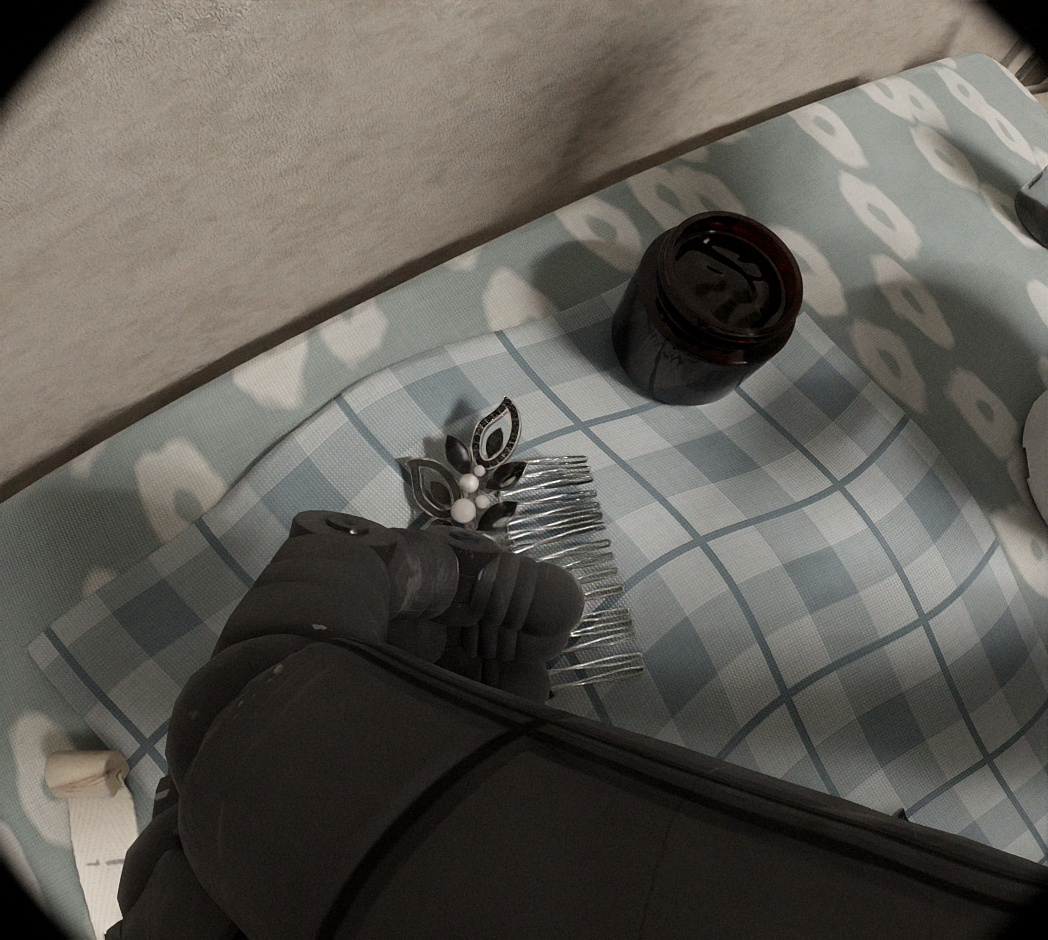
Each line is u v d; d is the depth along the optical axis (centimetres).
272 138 18.3
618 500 19.8
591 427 20.3
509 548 17.8
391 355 20.3
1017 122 29.5
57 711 15.8
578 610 7.5
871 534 20.7
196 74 14.7
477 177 26.5
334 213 23.2
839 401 22.0
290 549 5.3
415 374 20.1
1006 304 24.9
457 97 21.5
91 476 17.8
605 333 21.4
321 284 26.7
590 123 27.6
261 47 15.2
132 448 18.3
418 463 18.5
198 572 17.4
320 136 19.4
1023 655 20.1
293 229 22.6
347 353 20.1
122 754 15.3
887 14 32.3
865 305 23.6
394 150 22.1
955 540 21.1
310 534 5.7
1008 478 22.3
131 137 15.1
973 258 25.4
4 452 22.4
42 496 17.4
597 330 21.4
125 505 17.8
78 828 14.6
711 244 18.0
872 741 18.6
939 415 22.6
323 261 25.4
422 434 19.5
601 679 17.7
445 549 7.0
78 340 20.3
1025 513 21.9
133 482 18.0
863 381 22.4
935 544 20.9
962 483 21.8
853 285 23.8
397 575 6.3
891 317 23.6
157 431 18.5
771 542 20.1
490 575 7.2
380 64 18.2
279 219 21.7
